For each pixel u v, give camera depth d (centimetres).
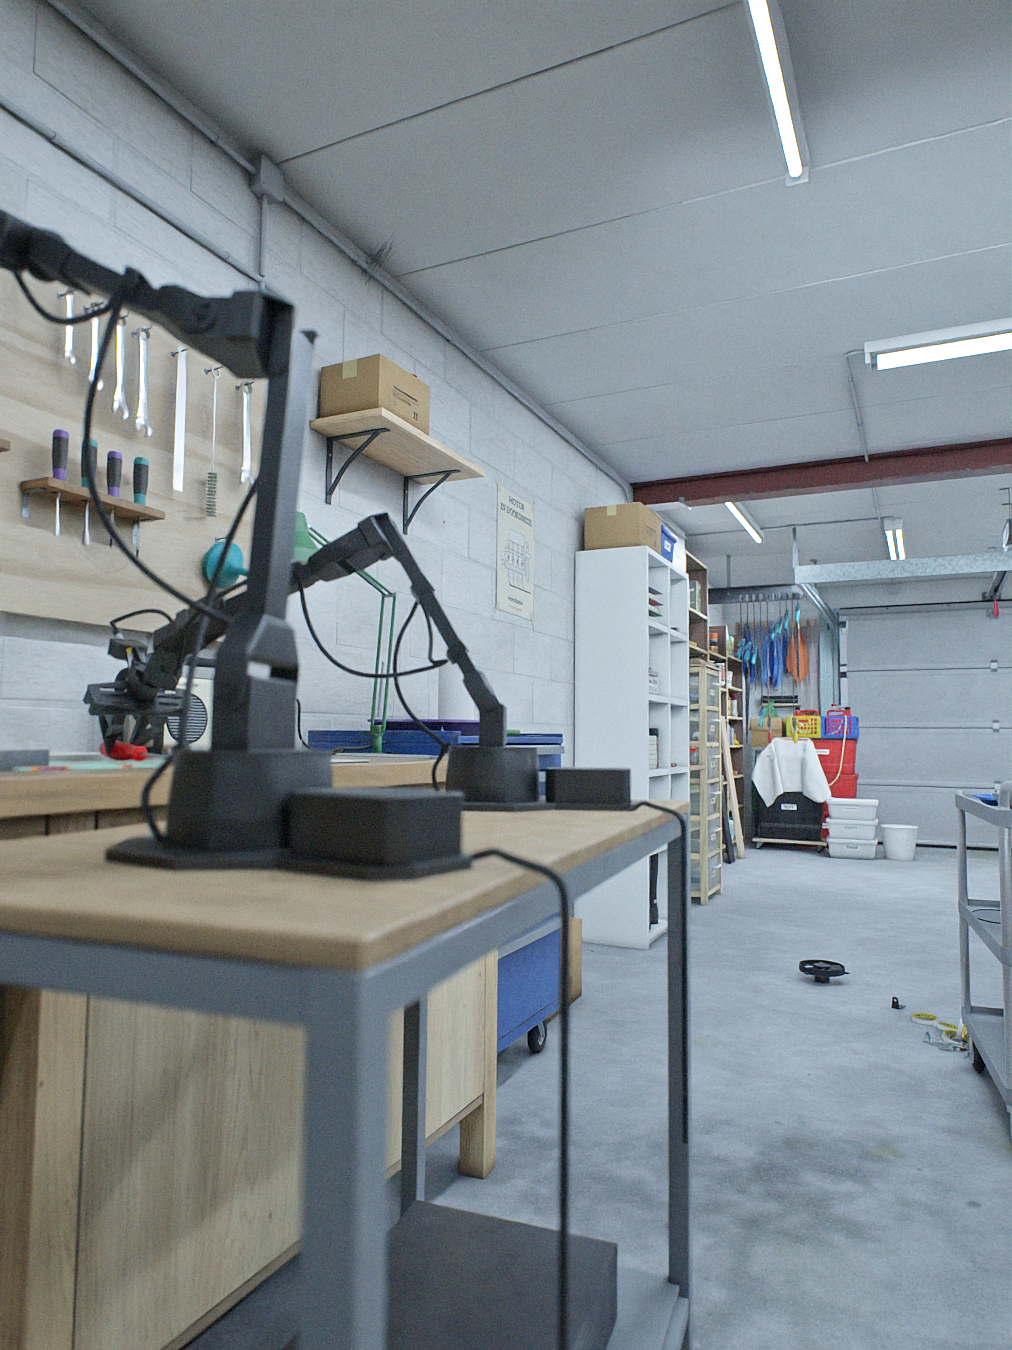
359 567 127.3
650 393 374.6
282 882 56.4
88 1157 100.2
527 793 117.3
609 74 195.0
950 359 338.4
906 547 666.5
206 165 208.2
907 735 799.0
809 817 744.3
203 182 207.1
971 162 223.4
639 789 401.1
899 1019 298.7
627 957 379.8
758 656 860.0
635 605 408.1
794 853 735.9
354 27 182.8
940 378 356.2
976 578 788.4
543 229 254.7
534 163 225.5
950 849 774.1
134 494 176.4
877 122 209.3
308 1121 41.1
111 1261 102.7
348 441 251.2
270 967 42.7
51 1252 95.7
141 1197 106.7
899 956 386.4
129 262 187.1
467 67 193.4
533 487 380.8
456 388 319.0
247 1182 123.2
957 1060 260.8
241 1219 122.0
